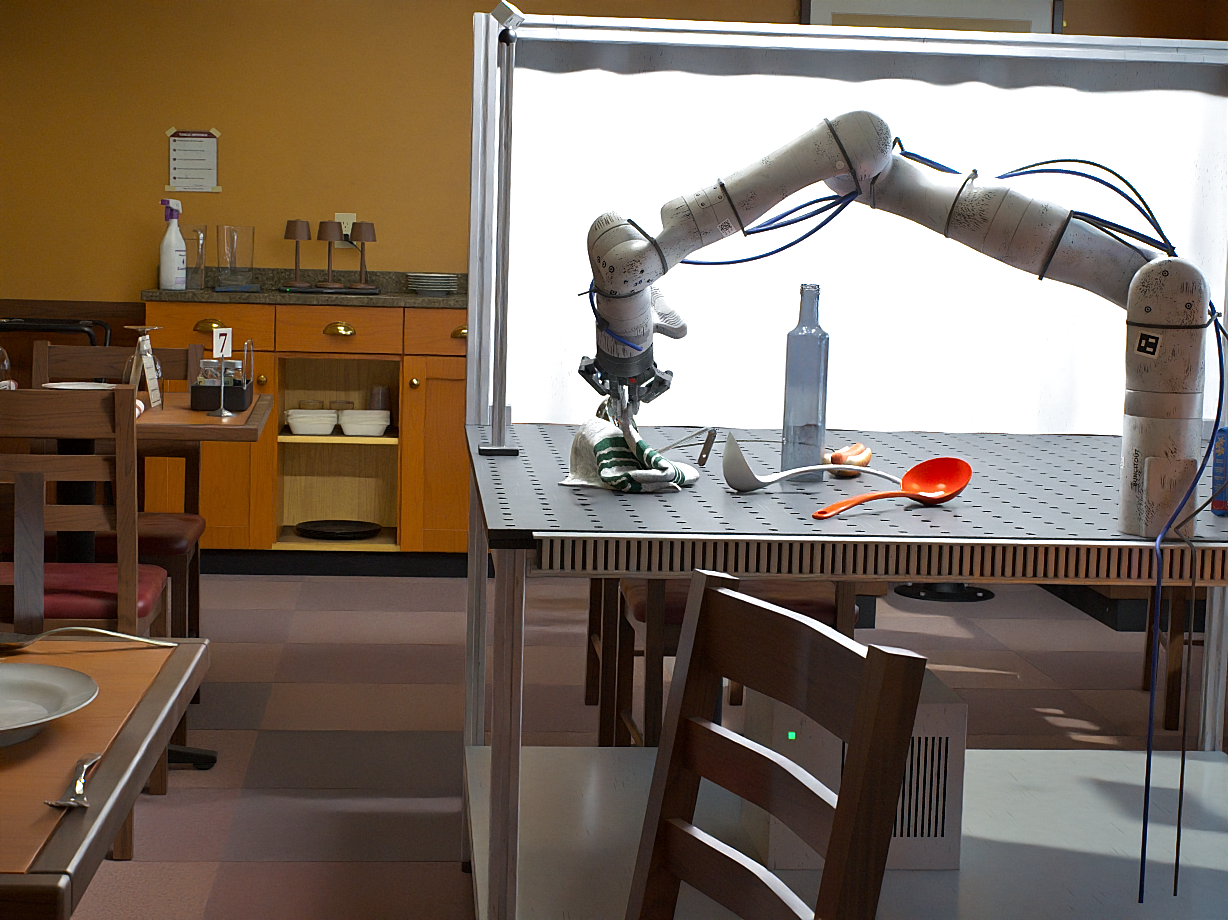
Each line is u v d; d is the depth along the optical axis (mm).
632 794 3491
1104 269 2617
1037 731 5033
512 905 2539
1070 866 3161
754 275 3789
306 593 6594
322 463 7259
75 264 7122
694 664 1883
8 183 7073
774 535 2507
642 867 1904
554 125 3750
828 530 2541
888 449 3518
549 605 6509
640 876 1905
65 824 1383
